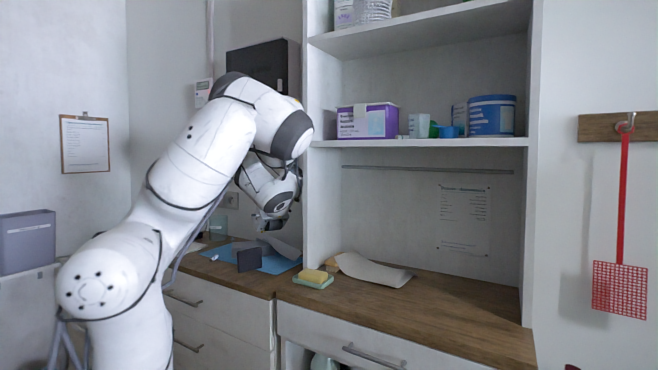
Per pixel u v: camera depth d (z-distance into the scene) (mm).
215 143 465
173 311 1110
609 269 732
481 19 741
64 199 1623
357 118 912
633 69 722
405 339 672
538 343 843
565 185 796
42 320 1570
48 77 1554
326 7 1003
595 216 768
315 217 983
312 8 934
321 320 780
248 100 550
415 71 974
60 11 1589
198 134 463
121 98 1843
